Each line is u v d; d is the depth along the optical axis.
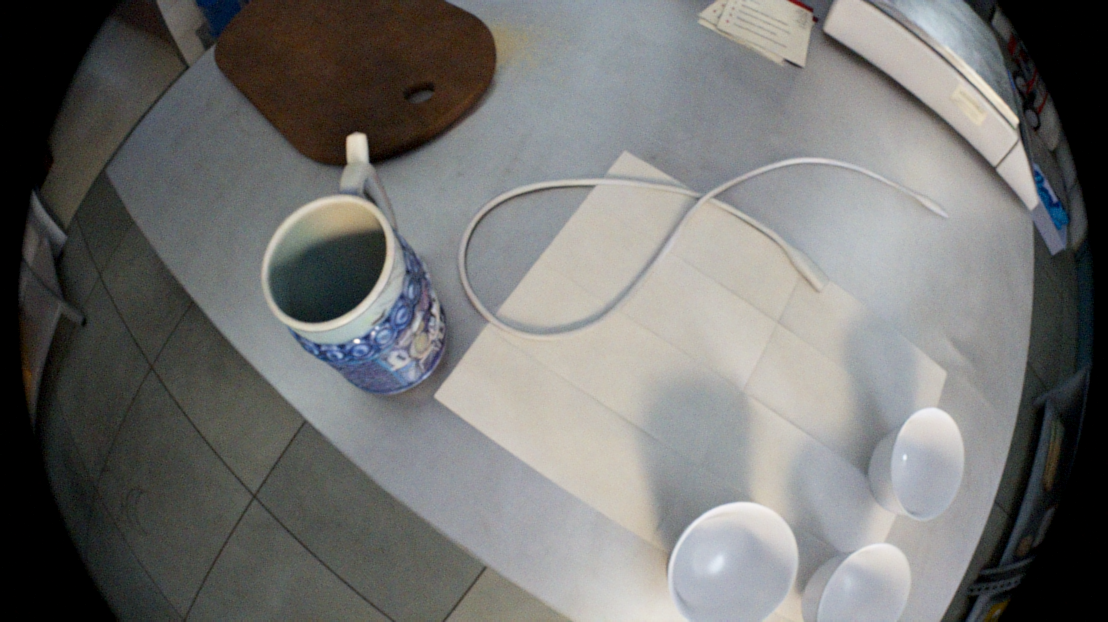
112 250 1.318
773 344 0.354
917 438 0.308
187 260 0.372
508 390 0.341
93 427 1.096
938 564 0.290
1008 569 0.795
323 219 0.247
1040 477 0.962
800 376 0.346
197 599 0.957
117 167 0.414
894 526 0.306
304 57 0.435
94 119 1.596
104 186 1.423
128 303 1.250
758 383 0.344
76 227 1.360
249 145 0.414
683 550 0.296
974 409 0.337
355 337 0.231
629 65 0.446
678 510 0.315
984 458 0.320
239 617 0.958
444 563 1.056
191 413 1.145
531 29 0.463
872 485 0.295
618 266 0.373
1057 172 1.518
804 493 0.317
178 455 1.101
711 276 0.372
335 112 0.406
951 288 0.376
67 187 1.446
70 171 1.482
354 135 0.267
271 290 0.222
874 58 0.448
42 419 1.058
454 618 1.010
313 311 0.285
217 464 1.103
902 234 0.393
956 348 0.356
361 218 0.250
